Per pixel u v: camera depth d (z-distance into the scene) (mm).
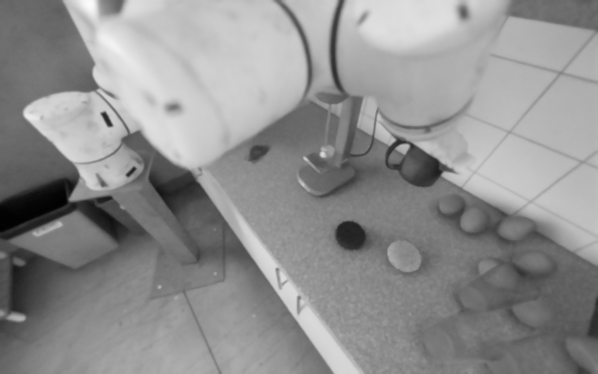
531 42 444
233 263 1442
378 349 417
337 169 712
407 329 439
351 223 568
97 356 1114
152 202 993
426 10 134
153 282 1345
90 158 716
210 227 1605
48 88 1062
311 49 183
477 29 132
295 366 1098
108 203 1276
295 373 1080
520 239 542
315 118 955
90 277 1372
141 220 1024
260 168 742
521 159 545
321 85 223
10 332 1177
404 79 171
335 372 926
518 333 437
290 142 839
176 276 1370
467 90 191
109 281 1357
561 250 557
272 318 1235
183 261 1390
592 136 440
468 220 564
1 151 1083
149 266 1422
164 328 1197
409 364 403
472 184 664
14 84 989
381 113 259
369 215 620
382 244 562
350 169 713
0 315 1123
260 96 156
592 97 418
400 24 140
